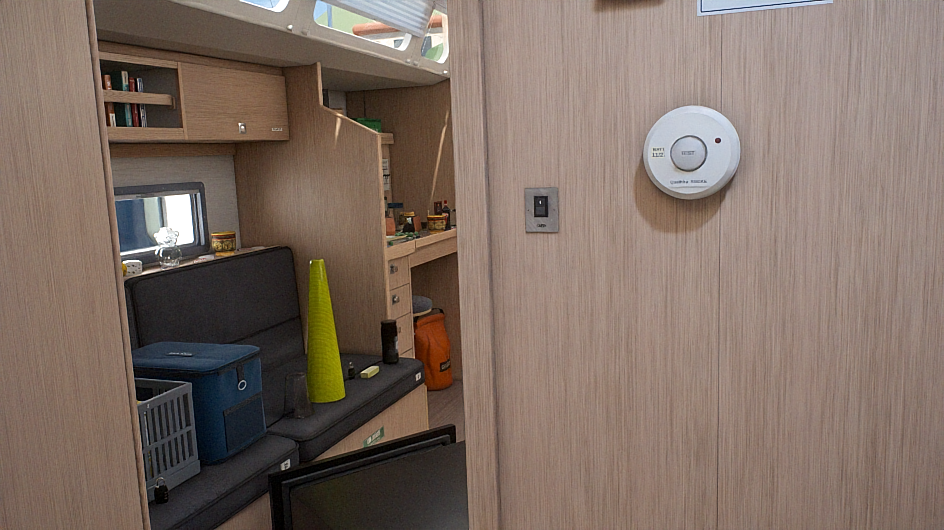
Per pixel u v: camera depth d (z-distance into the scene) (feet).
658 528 2.990
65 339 3.346
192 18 6.993
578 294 2.960
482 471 3.179
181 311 8.113
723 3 2.615
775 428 2.772
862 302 2.604
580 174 2.885
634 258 2.860
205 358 6.626
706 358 2.822
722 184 2.620
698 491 2.910
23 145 3.092
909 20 2.429
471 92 2.941
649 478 2.972
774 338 2.725
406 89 13.277
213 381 6.340
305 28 8.456
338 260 9.920
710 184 2.617
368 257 9.753
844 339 2.642
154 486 5.784
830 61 2.526
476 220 3.016
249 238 10.372
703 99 2.687
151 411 6.325
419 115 13.264
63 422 3.306
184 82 8.093
